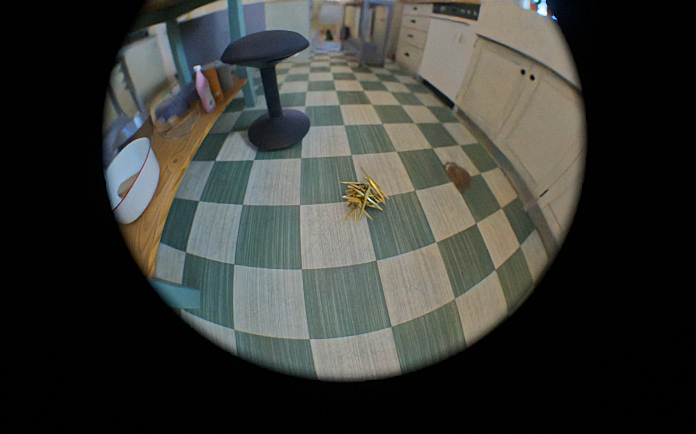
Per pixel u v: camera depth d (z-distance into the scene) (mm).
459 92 990
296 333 217
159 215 216
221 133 801
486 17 554
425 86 1532
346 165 701
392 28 1900
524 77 461
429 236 464
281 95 1164
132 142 252
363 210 504
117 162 188
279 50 450
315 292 327
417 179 658
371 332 232
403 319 256
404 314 269
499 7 436
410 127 947
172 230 345
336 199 575
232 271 323
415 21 1341
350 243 454
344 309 291
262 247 409
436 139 877
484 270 324
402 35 1656
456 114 1123
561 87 254
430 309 267
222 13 694
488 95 739
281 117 776
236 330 174
